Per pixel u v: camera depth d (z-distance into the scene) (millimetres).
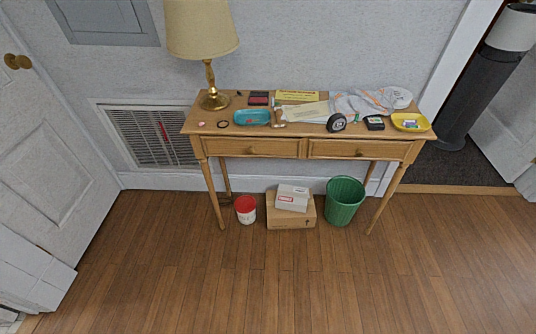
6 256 1041
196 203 1716
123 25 1019
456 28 978
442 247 1501
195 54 830
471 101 1812
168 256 1458
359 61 1099
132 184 1763
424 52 1064
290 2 947
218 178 1683
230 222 1614
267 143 1021
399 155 1043
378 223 1611
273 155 1071
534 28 1455
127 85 1222
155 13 990
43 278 1197
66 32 1052
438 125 2079
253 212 1541
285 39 1043
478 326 1229
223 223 1550
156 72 1168
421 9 952
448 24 987
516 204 1718
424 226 1597
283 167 1608
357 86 1185
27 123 1125
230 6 963
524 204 1718
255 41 1053
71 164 1366
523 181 1764
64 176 1320
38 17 1021
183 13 766
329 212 1540
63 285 1306
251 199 1560
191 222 1614
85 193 1461
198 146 1055
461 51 1037
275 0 944
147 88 1230
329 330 1208
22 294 1110
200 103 1080
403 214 1658
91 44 1083
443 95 1181
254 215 1579
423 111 1247
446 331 1212
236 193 1776
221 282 1358
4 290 1041
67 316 1252
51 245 1257
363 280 1368
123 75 1185
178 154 1590
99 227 1588
